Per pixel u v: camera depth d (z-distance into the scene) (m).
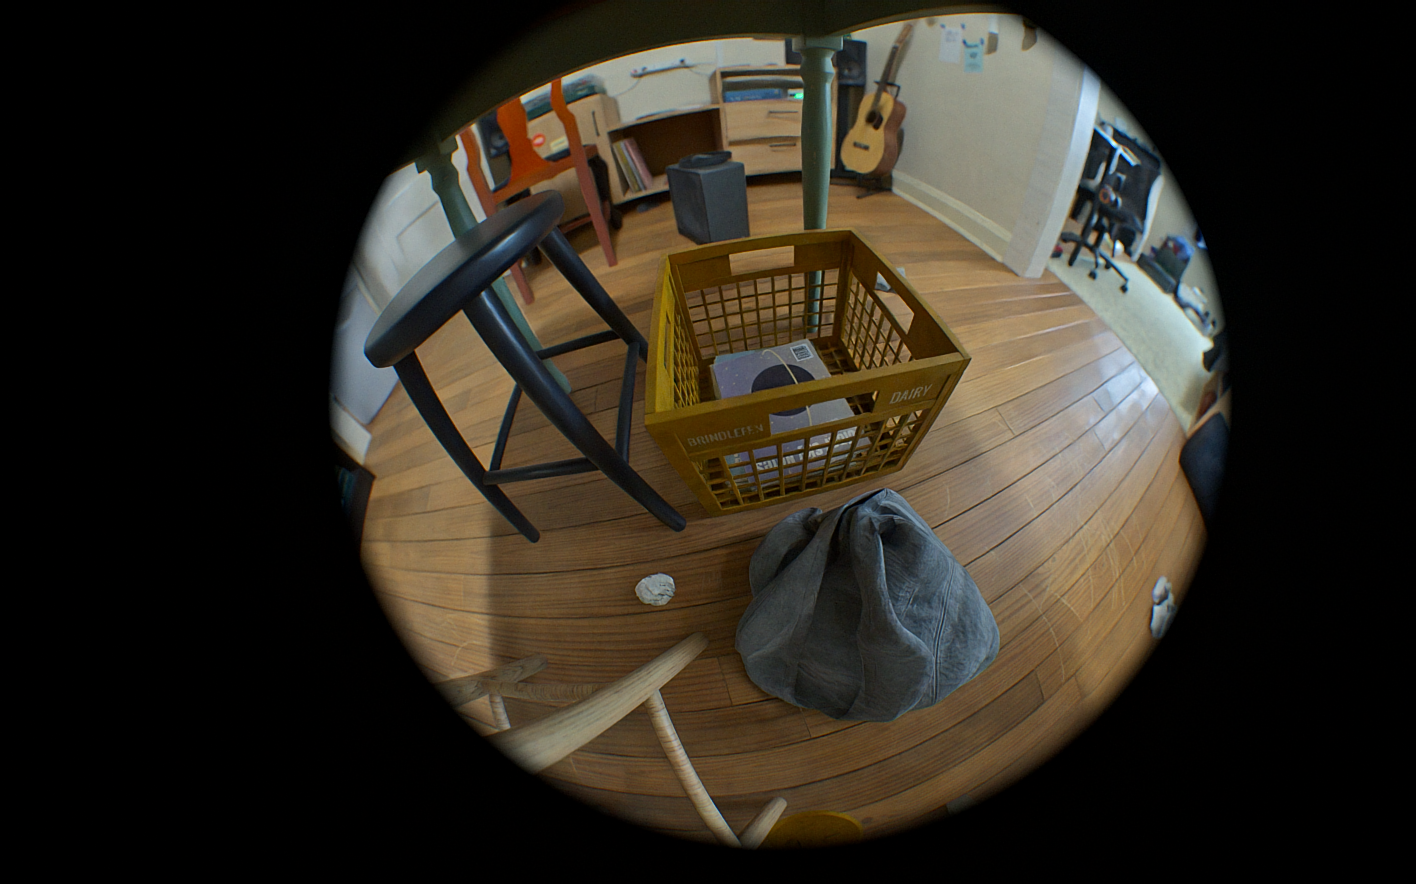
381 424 0.588
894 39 0.793
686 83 1.174
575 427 0.279
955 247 1.057
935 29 0.609
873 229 1.121
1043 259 0.885
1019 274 0.945
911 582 0.291
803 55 0.274
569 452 0.546
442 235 0.794
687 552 0.438
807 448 0.354
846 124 1.422
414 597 0.274
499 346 0.197
